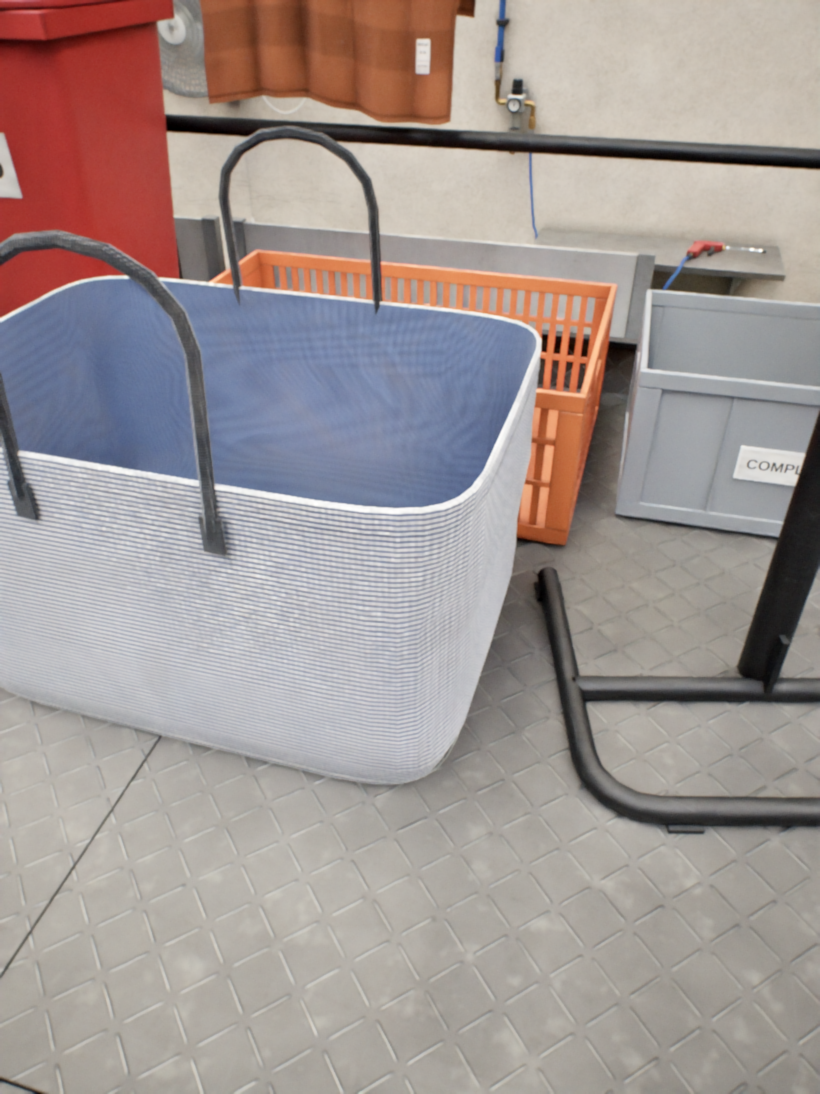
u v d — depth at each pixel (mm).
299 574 642
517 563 1066
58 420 982
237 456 1095
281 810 765
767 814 738
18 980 640
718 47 2550
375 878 710
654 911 686
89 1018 618
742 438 1039
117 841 738
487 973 645
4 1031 610
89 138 1102
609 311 1180
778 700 865
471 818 758
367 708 708
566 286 1287
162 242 1335
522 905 690
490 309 1627
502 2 2585
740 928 674
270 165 3130
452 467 1004
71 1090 579
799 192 2710
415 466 1020
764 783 789
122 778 793
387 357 951
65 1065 592
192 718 786
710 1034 609
